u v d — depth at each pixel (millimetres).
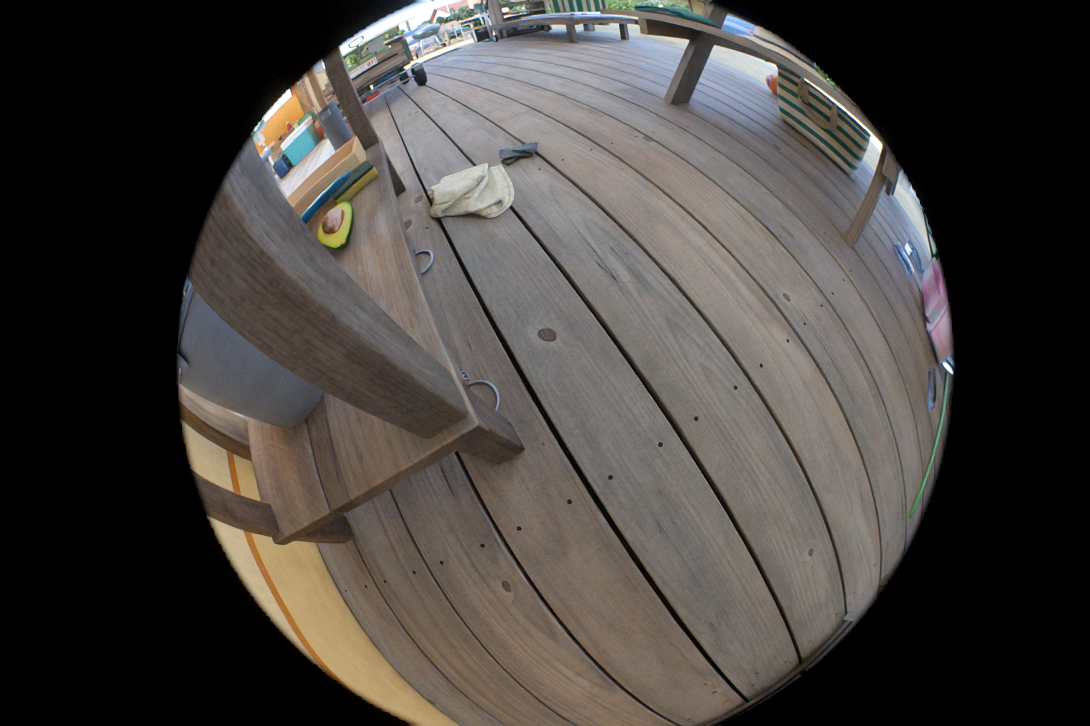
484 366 508
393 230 374
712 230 556
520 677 311
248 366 172
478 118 853
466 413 265
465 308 551
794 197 583
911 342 398
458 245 609
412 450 265
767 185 601
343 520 422
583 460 442
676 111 760
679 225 567
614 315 513
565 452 469
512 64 1192
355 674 177
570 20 1106
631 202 599
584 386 479
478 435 287
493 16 1694
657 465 427
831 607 246
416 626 356
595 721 239
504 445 387
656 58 1111
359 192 446
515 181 664
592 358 492
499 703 276
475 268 580
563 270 565
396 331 192
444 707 253
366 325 146
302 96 1139
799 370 442
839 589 261
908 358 389
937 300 265
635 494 417
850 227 486
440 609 372
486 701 277
